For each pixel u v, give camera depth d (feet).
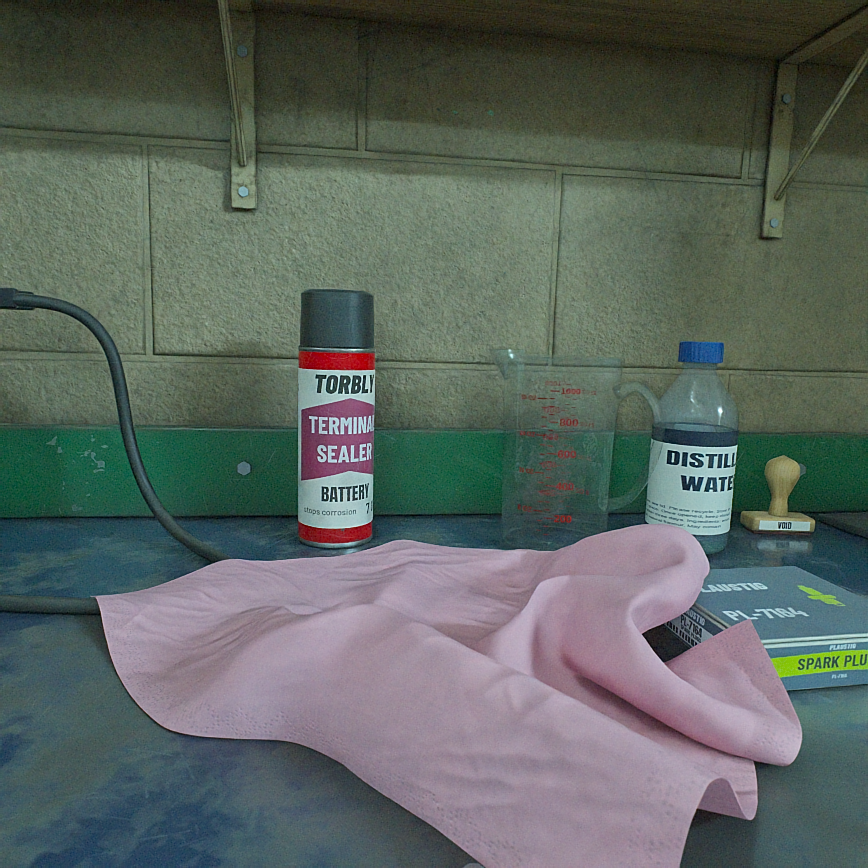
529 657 1.118
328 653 0.967
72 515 2.113
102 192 2.058
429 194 2.193
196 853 0.771
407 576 1.593
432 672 0.846
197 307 2.144
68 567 1.681
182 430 2.122
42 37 1.976
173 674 1.148
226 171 2.098
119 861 0.756
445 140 2.175
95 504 2.118
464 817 0.779
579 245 2.285
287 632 0.987
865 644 1.191
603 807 0.683
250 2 1.957
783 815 0.863
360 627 0.970
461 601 1.497
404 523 2.172
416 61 2.128
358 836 0.805
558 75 2.195
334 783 0.899
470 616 1.428
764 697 1.045
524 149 2.214
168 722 1.010
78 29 1.985
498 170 2.213
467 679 0.813
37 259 2.060
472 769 0.773
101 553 1.794
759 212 2.357
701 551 1.346
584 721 0.717
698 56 2.249
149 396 2.163
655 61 2.231
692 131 2.283
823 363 2.474
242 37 2.028
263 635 1.009
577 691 1.143
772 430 2.485
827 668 1.183
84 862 0.753
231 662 1.011
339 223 2.167
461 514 2.292
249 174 2.086
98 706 1.066
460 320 2.267
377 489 2.236
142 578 1.622
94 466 2.101
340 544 1.889
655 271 2.335
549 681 1.148
